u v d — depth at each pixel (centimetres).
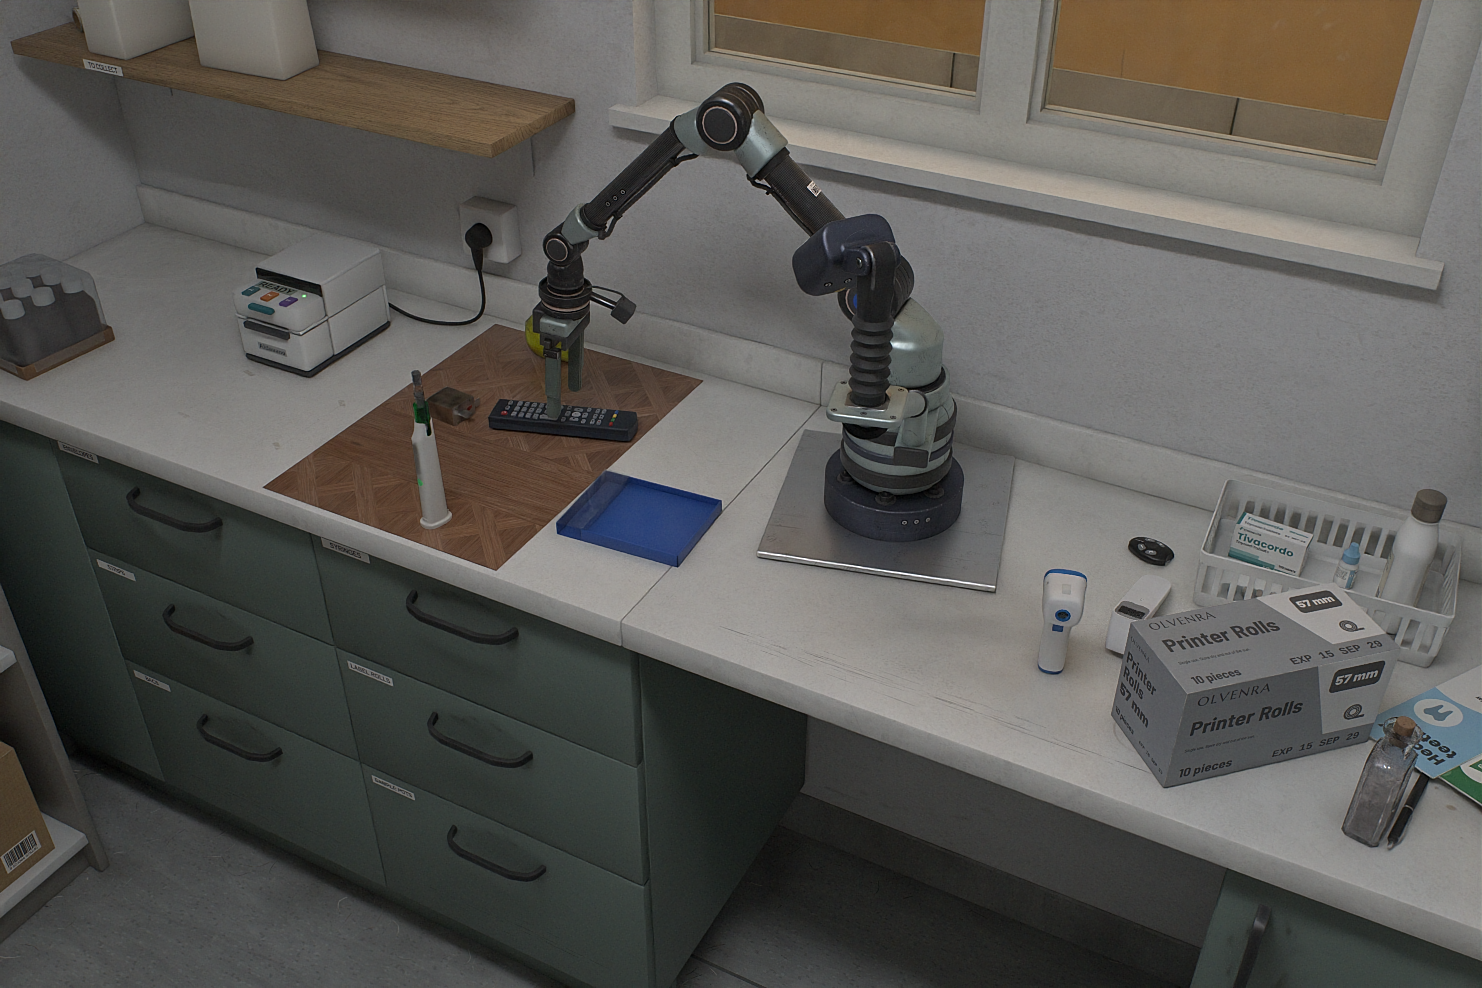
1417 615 152.1
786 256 192.6
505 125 186.7
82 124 235.7
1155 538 175.4
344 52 211.3
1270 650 138.4
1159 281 169.0
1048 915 235.4
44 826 235.7
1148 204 165.0
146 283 232.3
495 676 182.6
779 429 196.0
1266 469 175.1
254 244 241.2
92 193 241.2
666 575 169.0
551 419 193.0
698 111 157.7
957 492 173.7
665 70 192.8
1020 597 165.8
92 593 223.0
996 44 169.1
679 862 201.3
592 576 168.8
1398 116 153.5
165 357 212.1
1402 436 164.7
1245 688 135.4
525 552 172.6
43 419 198.9
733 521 178.1
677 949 210.8
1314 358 164.8
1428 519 152.7
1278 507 175.2
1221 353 170.0
